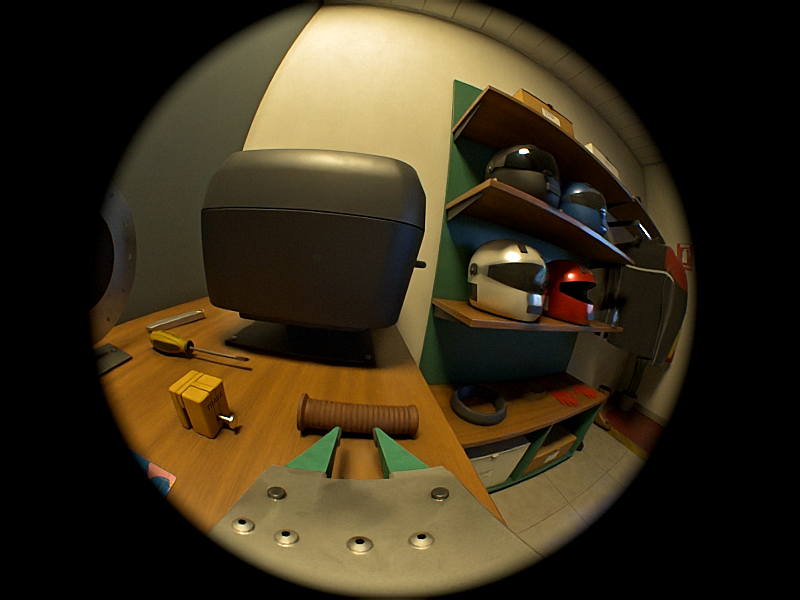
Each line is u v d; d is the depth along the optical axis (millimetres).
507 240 573
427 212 750
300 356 344
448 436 203
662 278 520
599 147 831
